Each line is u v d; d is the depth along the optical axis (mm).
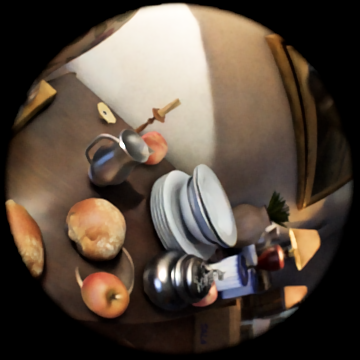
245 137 518
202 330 1272
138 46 284
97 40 106
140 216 339
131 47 283
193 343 1160
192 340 1195
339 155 510
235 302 1682
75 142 257
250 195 791
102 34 99
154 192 367
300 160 557
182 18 226
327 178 666
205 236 344
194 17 223
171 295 204
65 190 208
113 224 198
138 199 357
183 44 288
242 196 793
